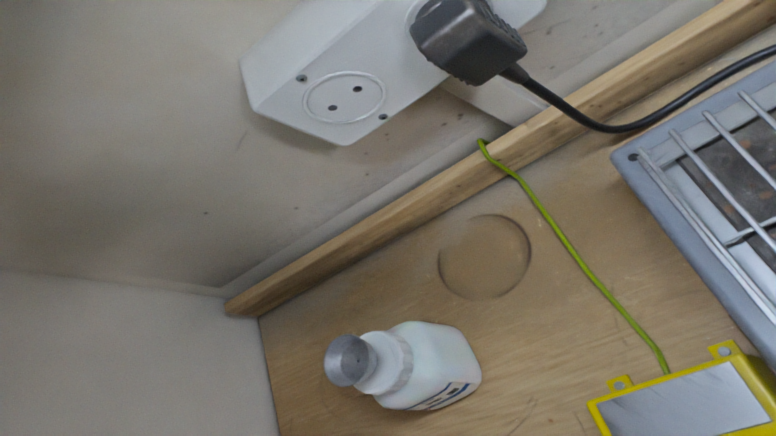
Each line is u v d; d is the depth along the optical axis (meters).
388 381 0.402
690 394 0.331
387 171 0.491
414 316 0.496
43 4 0.307
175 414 0.520
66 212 0.451
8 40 0.320
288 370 0.568
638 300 0.392
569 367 0.407
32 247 0.481
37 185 0.419
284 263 0.592
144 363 0.528
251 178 0.461
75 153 0.400
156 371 0.531
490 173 0.471
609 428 0.351
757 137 0.309
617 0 0.385
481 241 0.477
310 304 0.575
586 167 0.440
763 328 0.288
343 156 0.461
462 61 0.305
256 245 0.550
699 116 0.333
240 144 0.424
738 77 0.396
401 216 0.500
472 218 0.488
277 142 0.431
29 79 0.343
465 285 0.475
